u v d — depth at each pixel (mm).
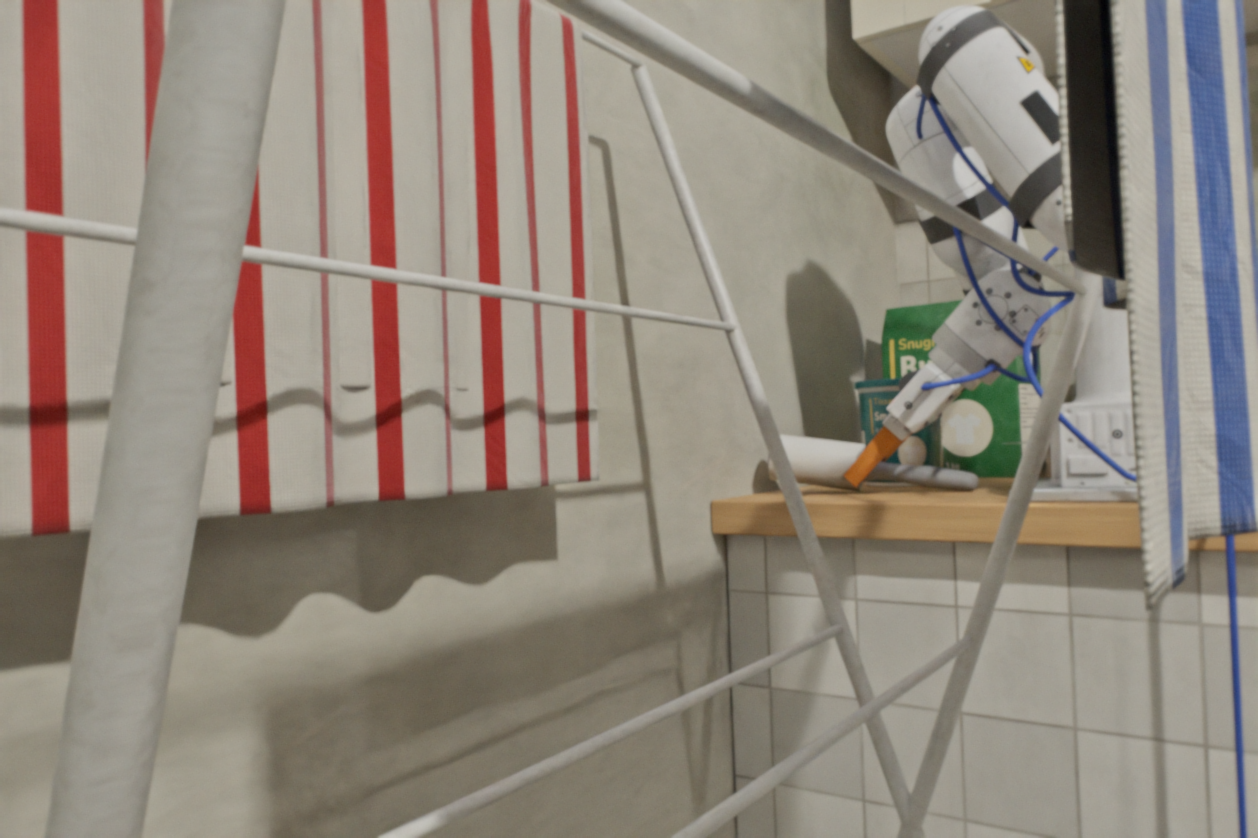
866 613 947
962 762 895
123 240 364
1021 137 819
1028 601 860
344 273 448
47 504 409
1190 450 256
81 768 141
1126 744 816
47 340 412
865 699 701
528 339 662
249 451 490
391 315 567
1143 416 165
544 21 700
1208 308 262
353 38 560
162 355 129
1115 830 821
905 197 337
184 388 132
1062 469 849
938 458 1137
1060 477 869
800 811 989
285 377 498
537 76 695
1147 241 176
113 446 132
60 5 422
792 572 992
